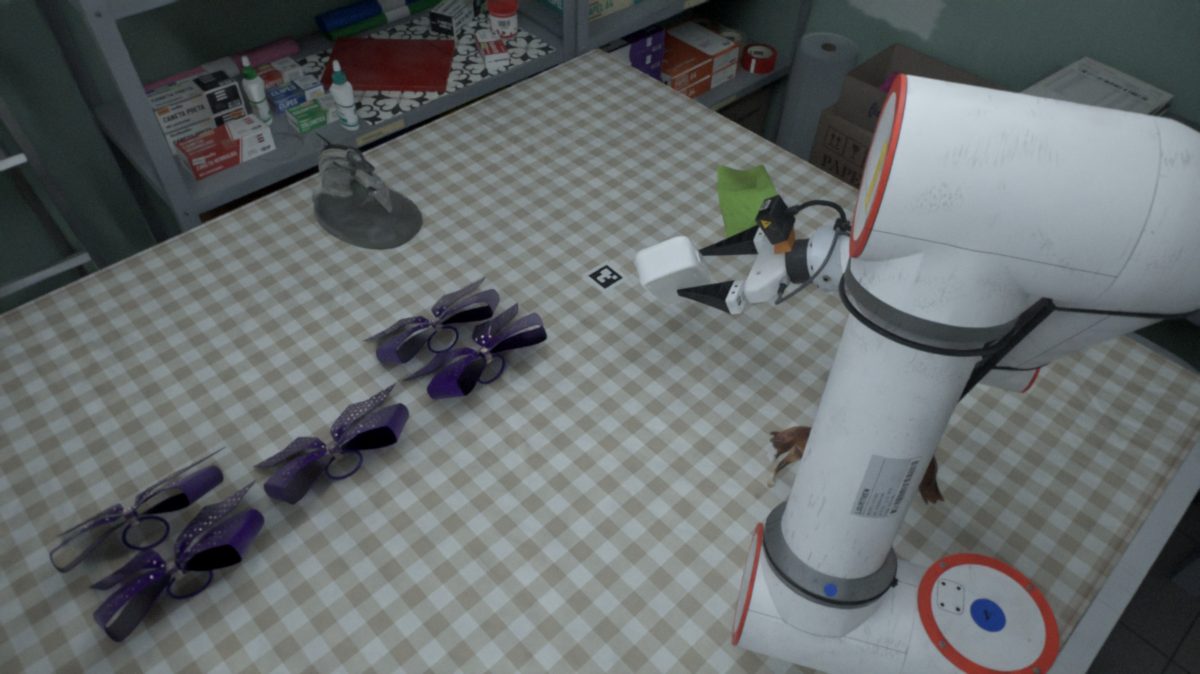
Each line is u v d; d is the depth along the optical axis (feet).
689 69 7.471
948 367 1.749
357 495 3.246
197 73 5.406
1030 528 3.238
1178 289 1.502
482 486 3.292
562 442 3.450
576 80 5.447
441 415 3.527
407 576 3.020
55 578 2.972
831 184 4.747
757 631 2.336
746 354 3.823
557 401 3.598
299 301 3.968
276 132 5.127
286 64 5.501
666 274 3.297
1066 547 3.186
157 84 5.292
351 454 3.376
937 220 1.518
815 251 3.104
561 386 3.657
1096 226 1.451
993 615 2.257
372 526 3.155
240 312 3.905
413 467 3.343
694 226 4.449
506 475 3.330
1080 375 3.798
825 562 2.163
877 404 1.842
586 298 4.043
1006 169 1.464
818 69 7.508
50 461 3.309
